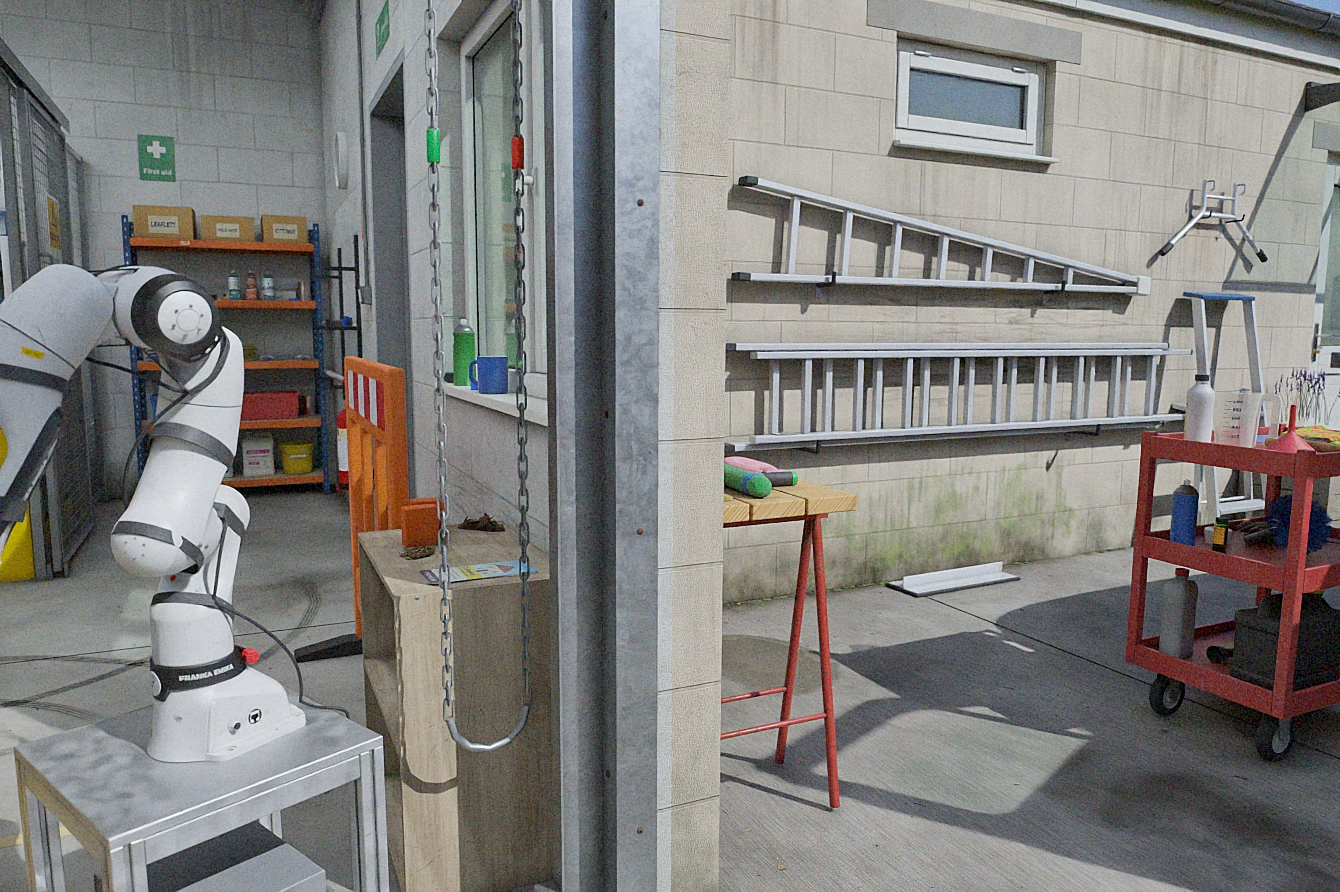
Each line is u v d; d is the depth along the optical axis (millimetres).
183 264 5847
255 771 1294
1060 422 4166
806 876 1837
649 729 1621
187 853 1464
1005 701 2710
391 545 2004
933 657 3075
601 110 1512
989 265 3952
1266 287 4881
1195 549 2404
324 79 5847
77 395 4727
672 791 1662
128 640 3190
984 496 4184
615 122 1463
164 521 1232
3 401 1082
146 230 5456
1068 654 3104
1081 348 4229
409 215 3250
